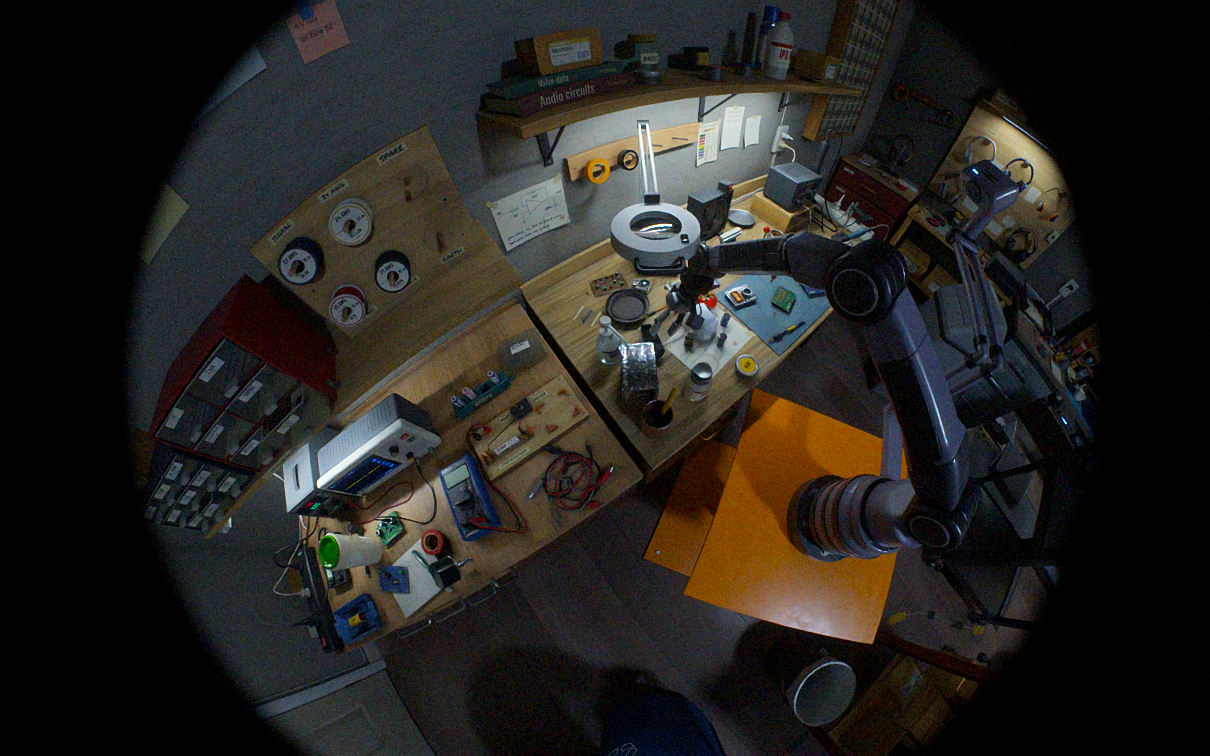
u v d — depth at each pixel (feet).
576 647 3.245
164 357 0.682
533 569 3.824
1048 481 1.466
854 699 2.223
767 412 2.256
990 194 0.641
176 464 0.568
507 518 1.825
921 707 1.376
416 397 2.319
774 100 2.327
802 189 2.496
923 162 3.345
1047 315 2.187
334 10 0.420
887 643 2.125
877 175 3.745
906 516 0.902
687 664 3.010
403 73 0.872
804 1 1.289
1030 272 2.352
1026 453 3.229
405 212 1.160
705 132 2.323
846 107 2.683
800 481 1.972
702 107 2.047
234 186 0.645
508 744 2.419
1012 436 3.295
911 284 5.133
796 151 3.309
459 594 1.582
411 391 2.353
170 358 0.723
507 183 1.790
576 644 3.268
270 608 1.902
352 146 0.990
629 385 1.828
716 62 1.699
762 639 3.043
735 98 2.115
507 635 3.343
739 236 2.931
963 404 3.787
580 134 1.782
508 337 2.517
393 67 0.816
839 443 2.061
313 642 2.160
